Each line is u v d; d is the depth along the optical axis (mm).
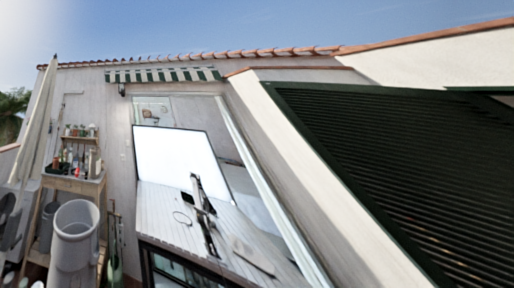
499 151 1165
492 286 994
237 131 2259
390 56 1474
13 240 946
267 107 1747
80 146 2584
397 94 1320
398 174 1154
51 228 1878
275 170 1871
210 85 2524
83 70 3459
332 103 1352
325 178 1427
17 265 1989
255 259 1262
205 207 1512
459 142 1185
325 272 1657
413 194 1119
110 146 2451
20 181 2475
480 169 1145
